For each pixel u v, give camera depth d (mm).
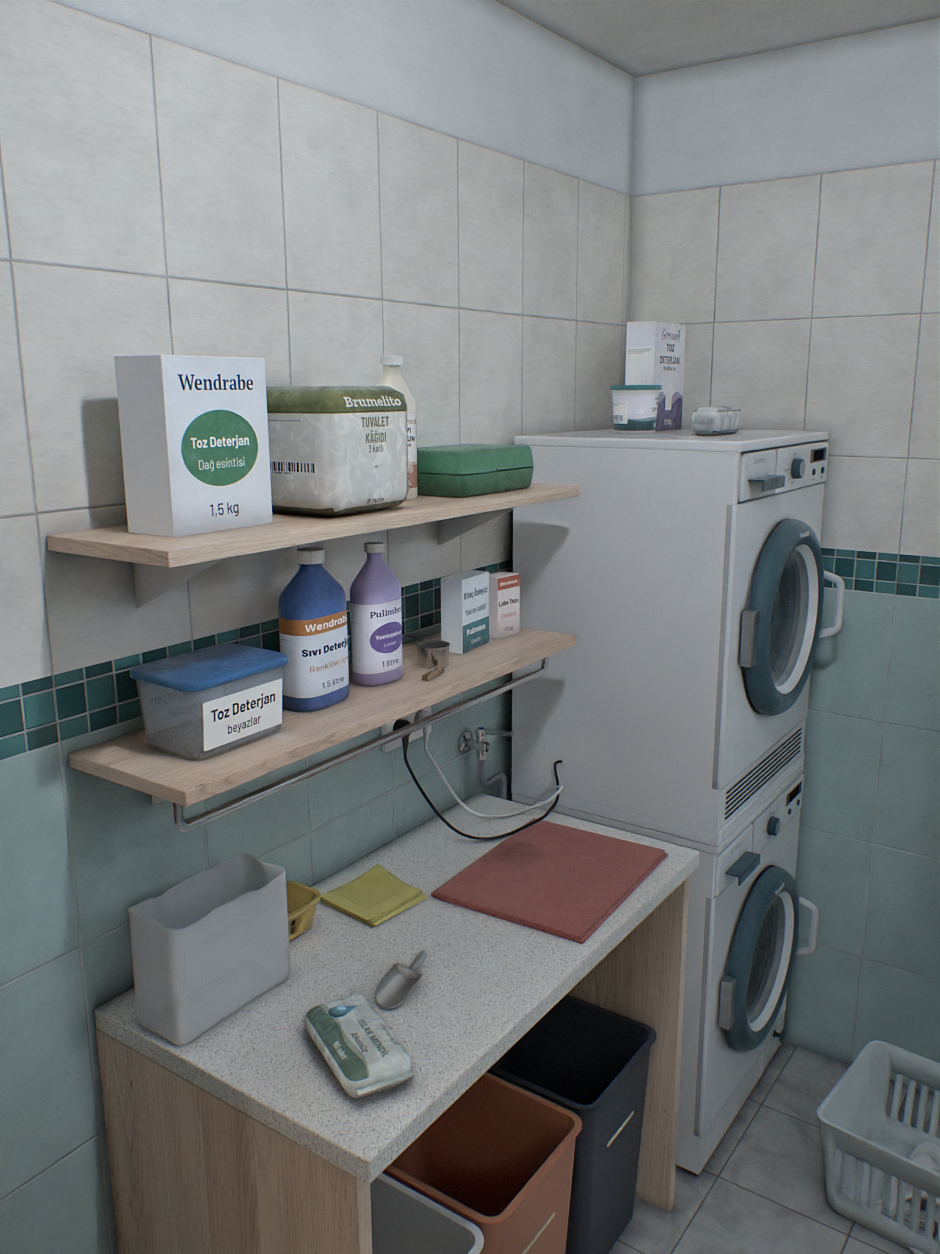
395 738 1768
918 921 2588
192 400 1366
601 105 2491
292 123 1672
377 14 1814
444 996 1591
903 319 2345
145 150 1452
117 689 1529
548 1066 2360
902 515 2427
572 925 1779
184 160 1509
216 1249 1491
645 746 2230
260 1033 1502
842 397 2455
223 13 1542
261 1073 1414
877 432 2424
